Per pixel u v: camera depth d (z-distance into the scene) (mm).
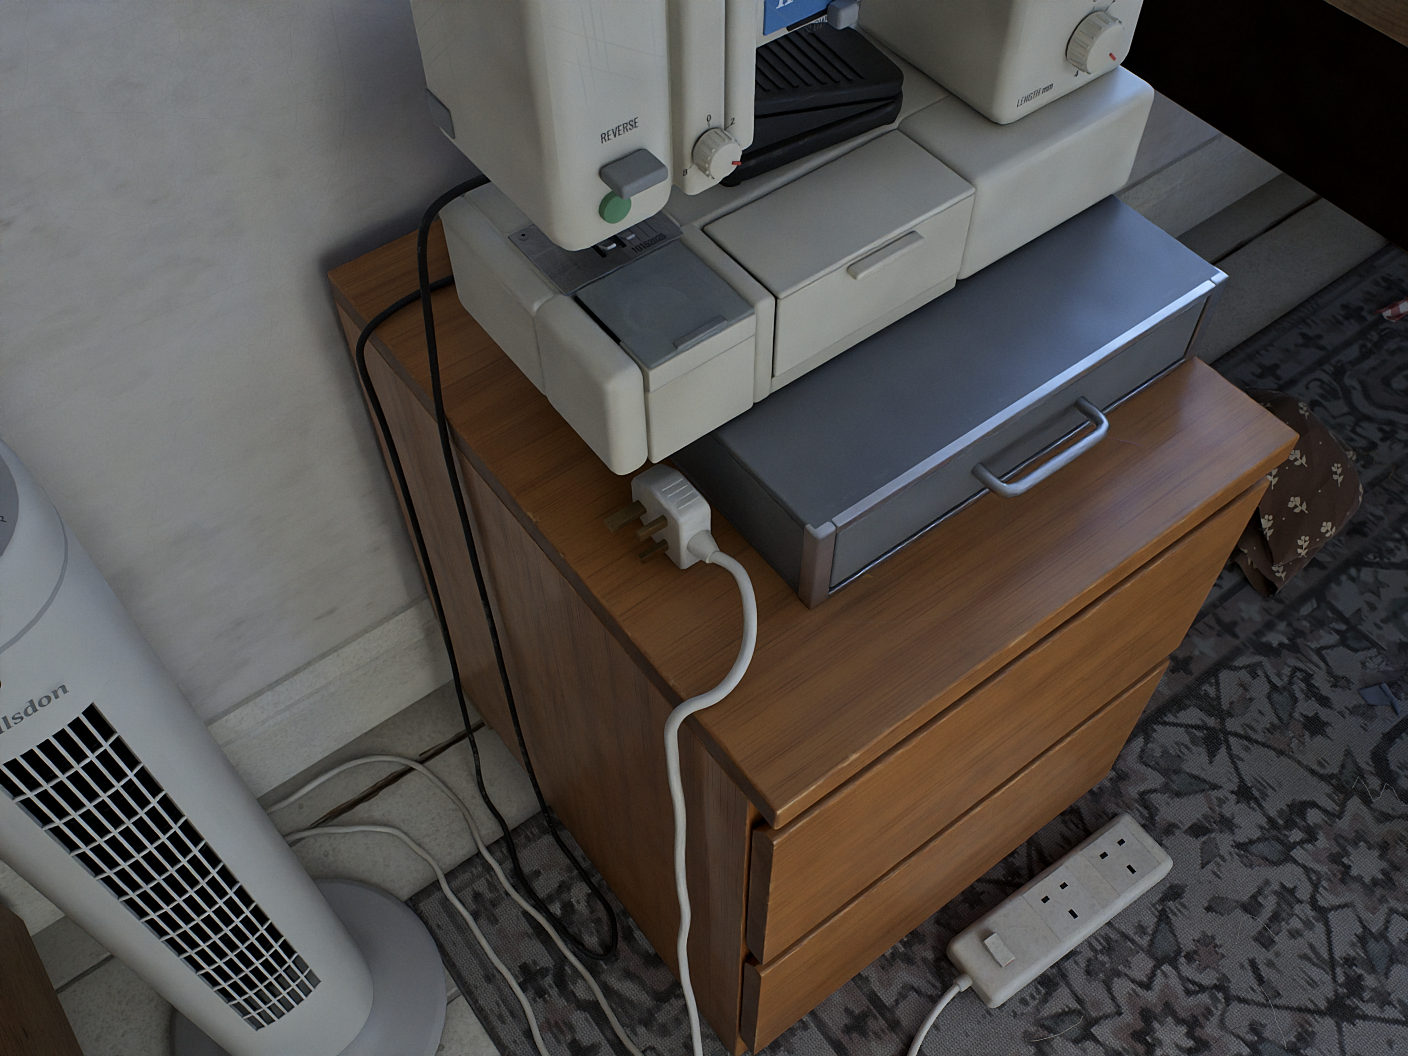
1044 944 1119
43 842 650
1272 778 1240
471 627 1095
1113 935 1155
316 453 1013
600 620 740
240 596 1069
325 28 779
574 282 656
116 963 1157
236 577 1051
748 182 698
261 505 1014
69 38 691
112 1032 1122
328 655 1188
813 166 708
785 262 662
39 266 768
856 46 721
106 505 919
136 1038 1119
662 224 680
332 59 795
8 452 568
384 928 1148
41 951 1164
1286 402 1349
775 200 689
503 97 538
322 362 954
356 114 832
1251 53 927
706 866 827
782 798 650
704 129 570
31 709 578
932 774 786
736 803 696
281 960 957
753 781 656
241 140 794
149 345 852
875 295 703
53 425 847
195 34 732
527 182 563
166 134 761
